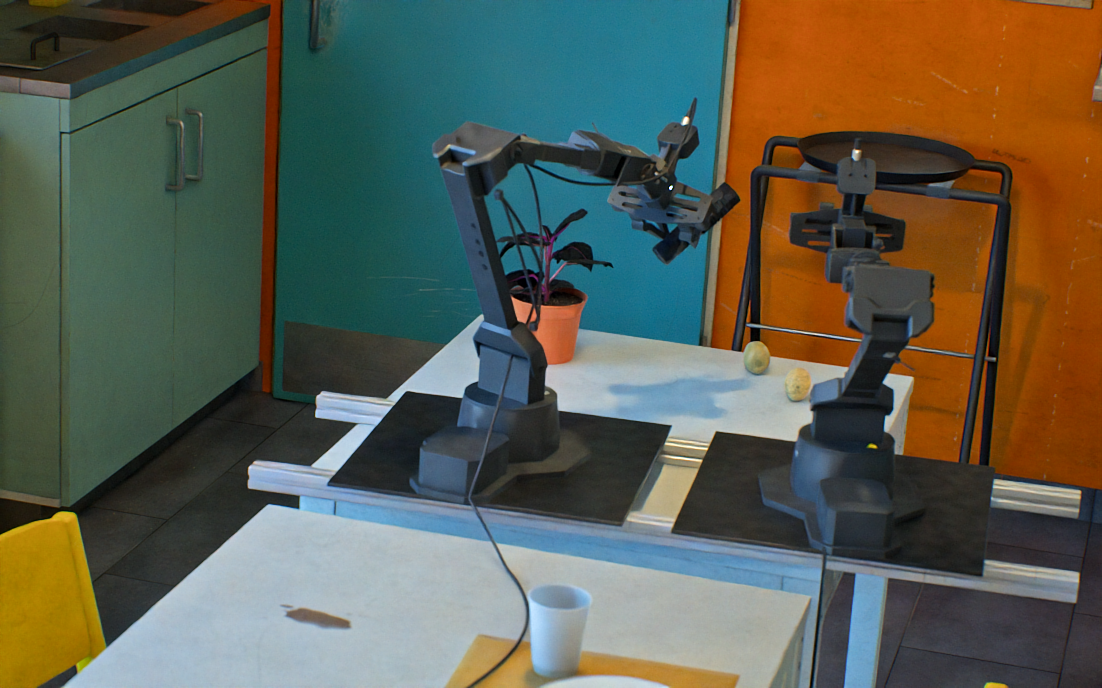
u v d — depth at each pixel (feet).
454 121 17.703
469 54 17.527
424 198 17.937
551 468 10.344
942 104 16.842
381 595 9.356
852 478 10.022
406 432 10.746
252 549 9.707
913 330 9.174
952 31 16.683
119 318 16.096
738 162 17.369
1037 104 16.658
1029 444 17.342
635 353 12.403
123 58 15.702
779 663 8.992
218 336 17.815
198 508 16.602
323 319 18.446
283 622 9.070
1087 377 17.088
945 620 15.553
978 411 17.380
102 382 15.981
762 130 17.254
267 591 9.328
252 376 18.927
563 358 12.158
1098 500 17.289
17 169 15.169
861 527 9.685
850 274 9.282
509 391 10.430
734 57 17.123
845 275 9.324
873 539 9.700
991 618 15.626
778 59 17.080
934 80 16.811
